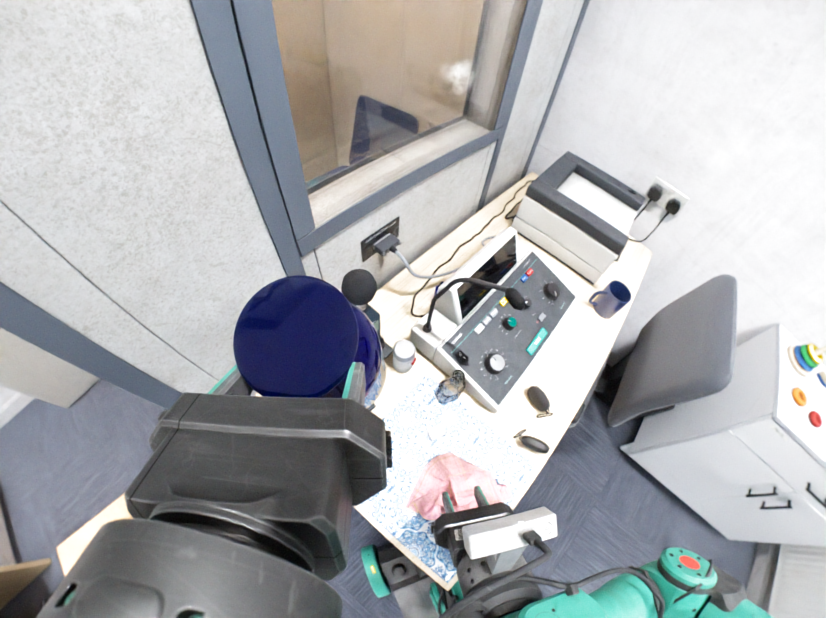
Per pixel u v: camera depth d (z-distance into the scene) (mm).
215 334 480
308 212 478
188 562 53
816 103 441
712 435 823
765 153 595
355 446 123
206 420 118
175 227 316
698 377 546
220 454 105
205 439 111
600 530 1152
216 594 50
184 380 475
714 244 863
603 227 782
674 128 750
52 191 184
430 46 979
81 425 1140
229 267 424
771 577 896
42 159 165
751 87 530
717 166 720
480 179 918
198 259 370
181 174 283
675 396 595
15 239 175
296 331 188
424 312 814
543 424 684
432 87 1109
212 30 206
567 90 913
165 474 91
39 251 198
